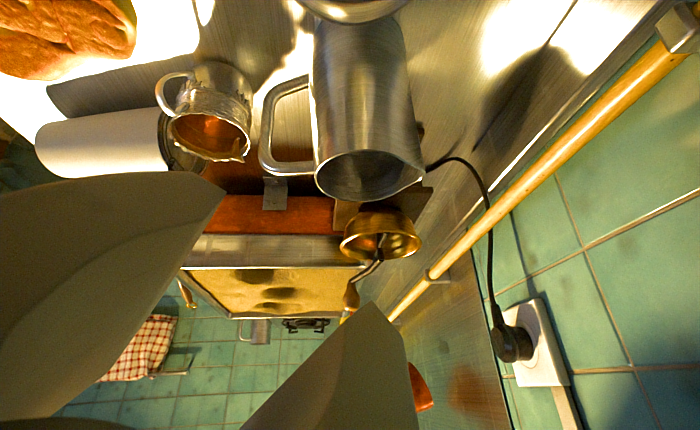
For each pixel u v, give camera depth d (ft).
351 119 0.918
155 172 0.306
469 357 1.909
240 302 2.583
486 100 1.462
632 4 0.938
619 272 1.017
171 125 1.190
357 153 1.222
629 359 1.000
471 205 1.760
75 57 1.067
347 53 1.011
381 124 0.916
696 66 0.854
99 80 1.365
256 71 1.313
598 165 1.091
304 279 2.115
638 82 0.822
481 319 1.767
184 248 0.299
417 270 2.686
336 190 1.111
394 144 0.912
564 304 1.221
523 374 1.392
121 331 0.328
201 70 1.223
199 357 5.110
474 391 1.860
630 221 0.988
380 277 3.687
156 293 0.326
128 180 0.270
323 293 2.414
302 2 0.909
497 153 1.525
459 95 1.433
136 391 4.900
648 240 0.939
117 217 0.228
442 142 1.693
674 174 0.884
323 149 0.936
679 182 0.874
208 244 1.800
